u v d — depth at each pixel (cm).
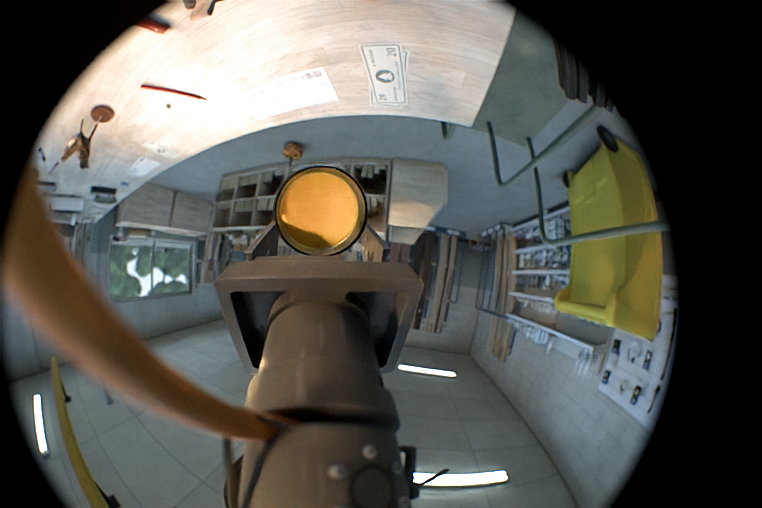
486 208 233.9
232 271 8.8
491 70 10.5
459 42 8.0
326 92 26.4
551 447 106.4
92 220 83.2
